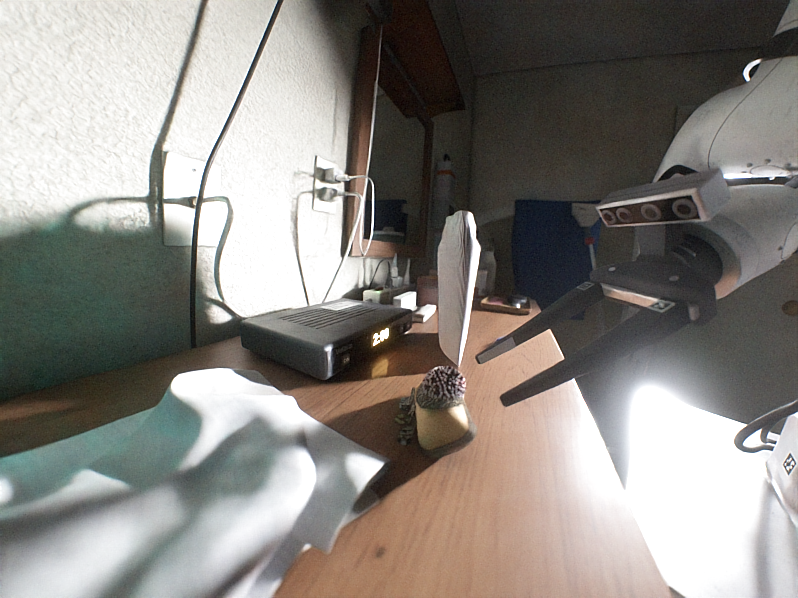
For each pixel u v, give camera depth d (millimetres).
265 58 316
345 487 109
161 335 258
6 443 107
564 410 208
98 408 150
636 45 1128
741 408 729
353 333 275
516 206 1271
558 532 101
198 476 102
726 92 159
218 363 249
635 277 172
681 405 314
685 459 212
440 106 876
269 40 315
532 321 214
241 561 69
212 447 115
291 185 413
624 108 1279
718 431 251
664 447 232
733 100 151
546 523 106
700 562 122
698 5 853
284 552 85
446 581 82
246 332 275
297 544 89
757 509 152
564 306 209
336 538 96
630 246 1388
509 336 214
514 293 767
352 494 105
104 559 62
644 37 1070
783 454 170
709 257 146
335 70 449
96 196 190
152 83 210
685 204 127
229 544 71
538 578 82
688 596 107
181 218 260
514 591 78
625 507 111
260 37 301
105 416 144
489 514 112
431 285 638
